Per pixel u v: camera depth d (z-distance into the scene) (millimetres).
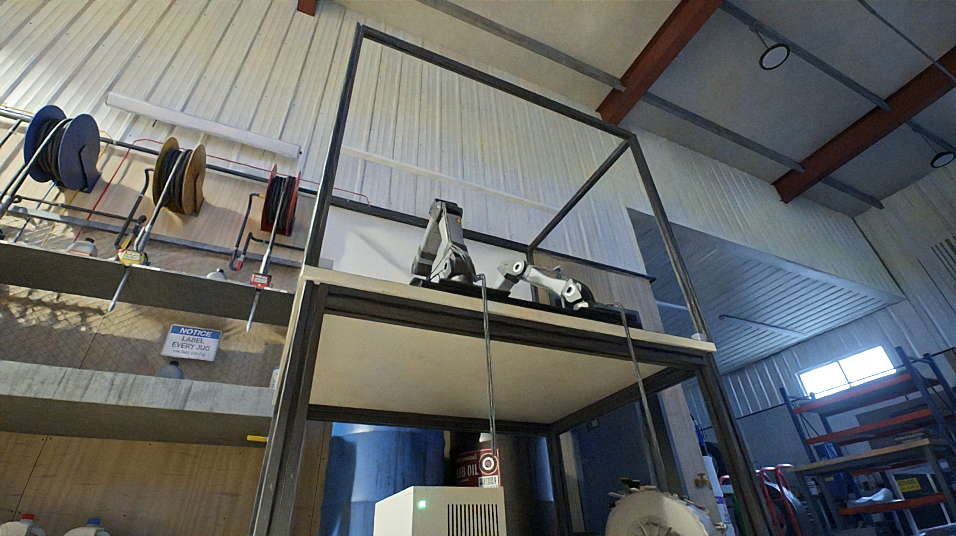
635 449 3698
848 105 6200
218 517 2056
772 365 9236
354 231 2160
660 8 4986
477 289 1088
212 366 2392
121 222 2593
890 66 5707
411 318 970
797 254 6413
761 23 5143
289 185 2728
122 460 2019
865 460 3927
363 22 4822
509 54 5374
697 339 1352
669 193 5733
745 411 9564
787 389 8858
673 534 2078
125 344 2272
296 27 4312
